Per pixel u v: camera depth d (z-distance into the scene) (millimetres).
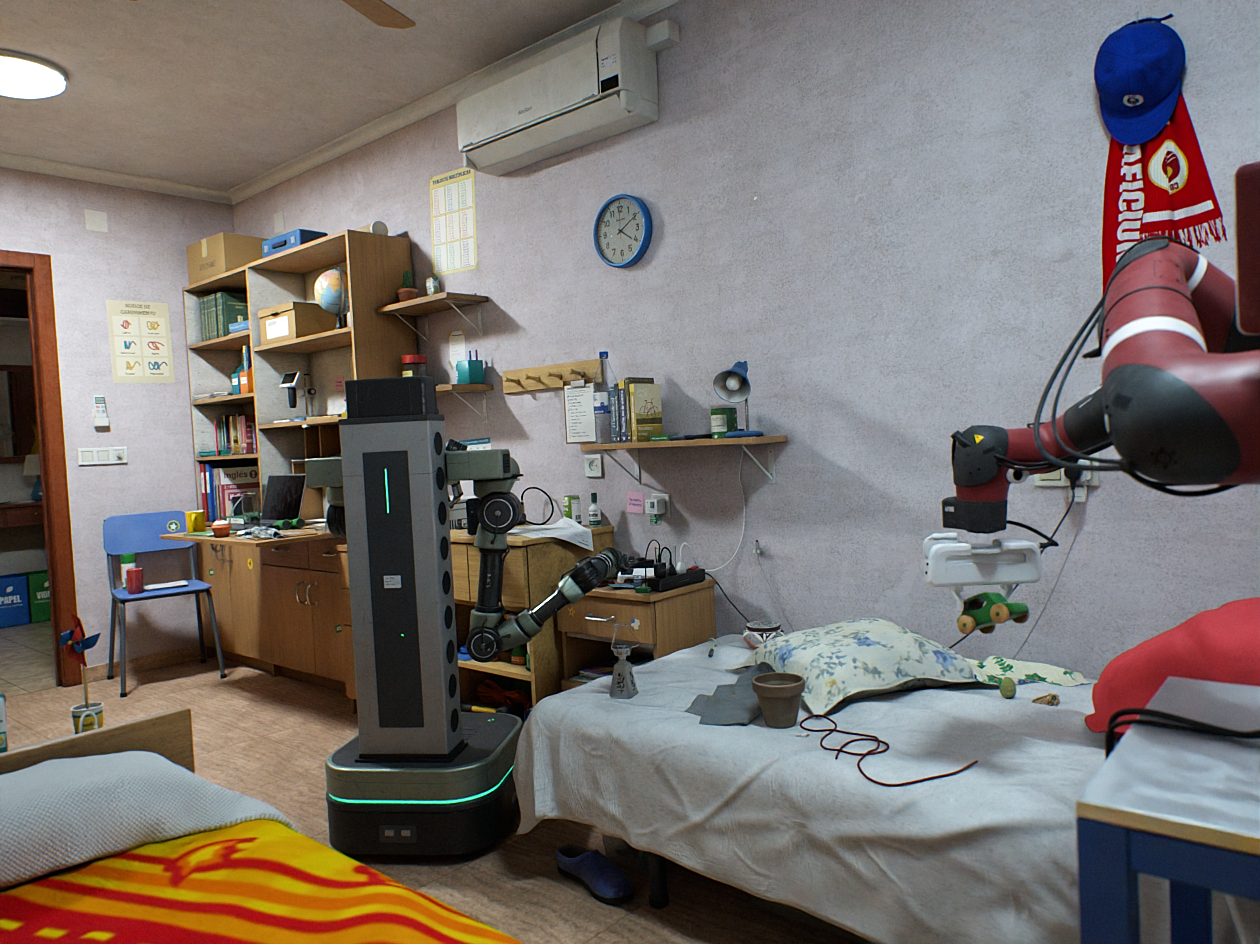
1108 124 2108
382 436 2325
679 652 2611
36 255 4293
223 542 3579
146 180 4651
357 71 3478
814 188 2662
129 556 4391
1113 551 2193
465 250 3728
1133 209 2101
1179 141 2041
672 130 2992
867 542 2620
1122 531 2177
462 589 3148
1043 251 2256
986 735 1765
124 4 2880
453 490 3324
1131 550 2167
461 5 2999
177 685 4298
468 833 2294
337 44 3239
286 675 4343
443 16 3069
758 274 2807
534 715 2190
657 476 3126
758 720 1960
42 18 2943
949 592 2468
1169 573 2117
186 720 1646
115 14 2941
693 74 2922
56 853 1221
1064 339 2236
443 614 2349
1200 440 866
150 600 4666
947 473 2452
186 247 4737
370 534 2339
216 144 4206
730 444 2658
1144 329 1000
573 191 3306
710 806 1835
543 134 3173
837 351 2645
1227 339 1195
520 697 3271
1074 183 2200
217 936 1049
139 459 4636
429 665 2334
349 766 2335
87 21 2978
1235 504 2023
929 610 2509
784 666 2168
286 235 4074
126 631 4577
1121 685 1642
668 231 3029
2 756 1432
